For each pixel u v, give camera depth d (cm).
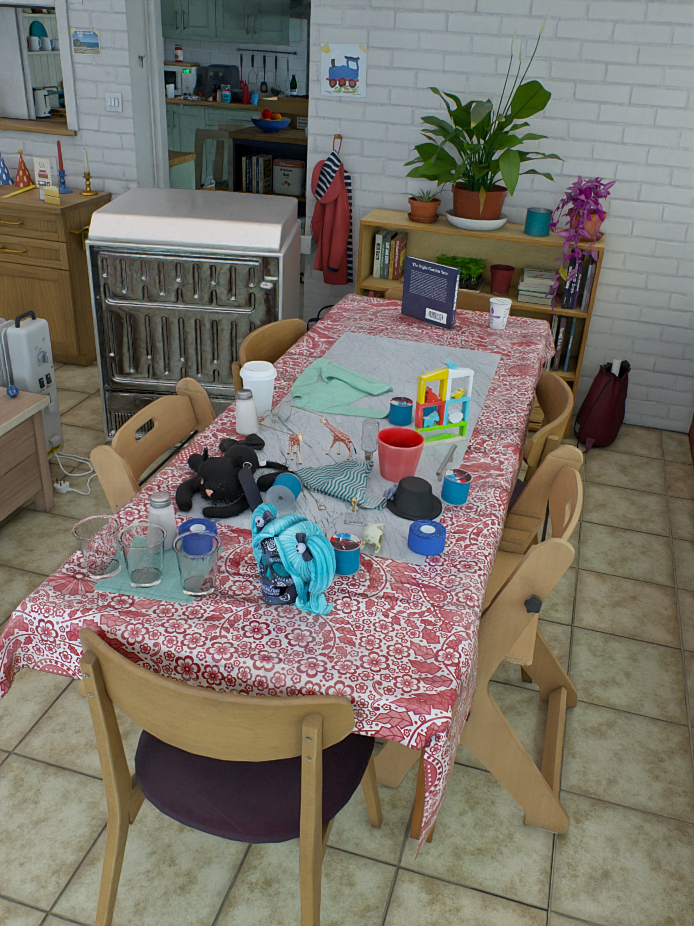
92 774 202.6
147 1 394.5
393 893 178.9
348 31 357.9
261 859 184.5
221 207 329.8
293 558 138.0
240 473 166.8
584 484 345.4
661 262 363.6
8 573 271.7
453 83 355.3
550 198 365.0
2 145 428.7
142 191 350.5
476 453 200.0
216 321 322.5
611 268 370.9
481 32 343.6
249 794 144.1
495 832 193.6
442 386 196.2
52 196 389.7
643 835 194.9
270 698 119.7
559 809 190.2
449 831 193.3
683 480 352.2
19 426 281.4
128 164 414.0
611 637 258.3
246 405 198.7
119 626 136.7
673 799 204.6
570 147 353.5
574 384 369.3
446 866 185.2
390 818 195.6
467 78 353.1
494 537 167.9
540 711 228.8
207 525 159.2
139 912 172.3
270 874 181.4
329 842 189.1
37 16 611.7
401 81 360.8
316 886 140.6
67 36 392.2
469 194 348.3
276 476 177.7
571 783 207.4
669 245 359.6
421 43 351.9
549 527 313.5
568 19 333.0
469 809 199.0
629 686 239.3
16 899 173.5
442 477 186.5
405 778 206.2
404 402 210.3
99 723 135.7
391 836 191.3
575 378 368.0
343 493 175.6
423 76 357.4
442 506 177.0
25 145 425.3
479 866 185.6
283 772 148.3
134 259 312.2
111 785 143.3
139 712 128.8
